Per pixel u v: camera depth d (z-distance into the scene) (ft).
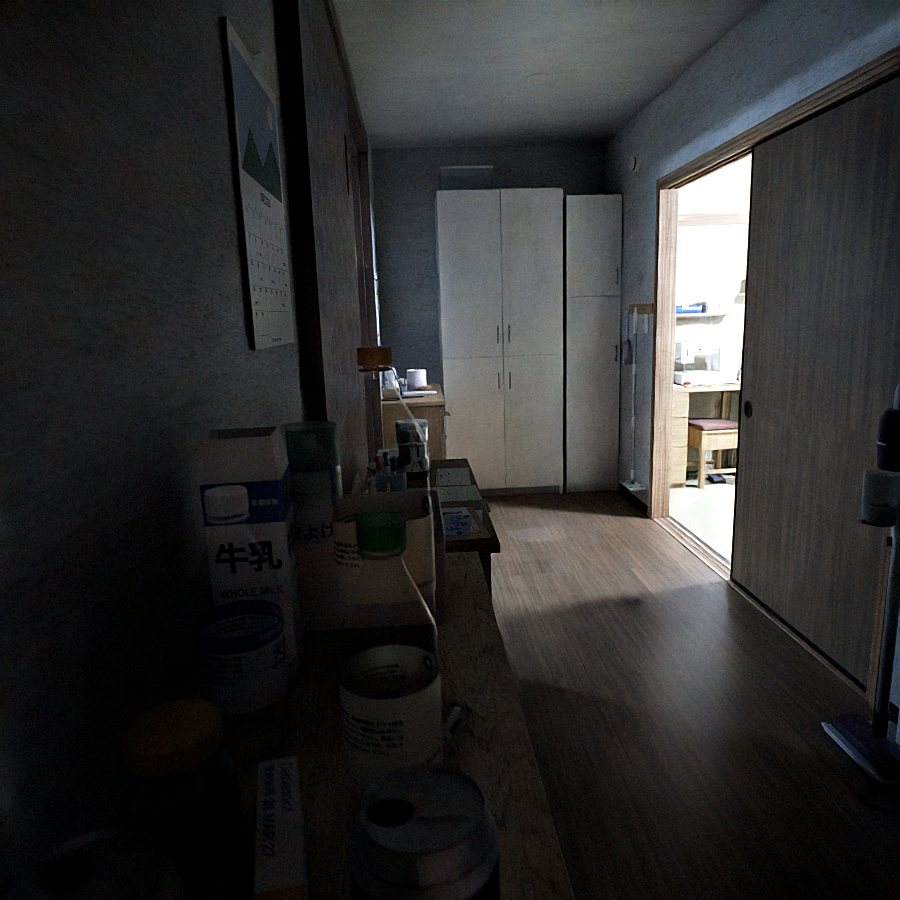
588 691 7.050
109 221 1.623
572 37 8.932
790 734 6.210
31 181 1.289
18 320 1.228
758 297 8.614
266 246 3.271
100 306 1.558
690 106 10.190
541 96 11.357
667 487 12.658
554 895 1.233
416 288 15.126
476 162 14.662
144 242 1.834
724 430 14.486
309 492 2.288
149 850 0.879
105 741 1.484
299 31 3.957
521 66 9.933
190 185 2.246
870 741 5.814
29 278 1.269
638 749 6.086
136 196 1.792
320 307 4.340
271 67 3.731
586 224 13.597
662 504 12.720
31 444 1.253
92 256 1.528
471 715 1.804
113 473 1.587
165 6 2.070
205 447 1.863
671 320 12.031
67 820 1.312
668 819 5.231
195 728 1.266
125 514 1.642
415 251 14.964
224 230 2.640
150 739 1.237
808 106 7.184
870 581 6.679
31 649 1.222
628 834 5.096
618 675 7.338
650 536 11.783
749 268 8.809
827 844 4.919
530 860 1.316
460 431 14.303
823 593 7.485
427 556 1.910
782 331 8.088
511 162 14.703
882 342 6.355
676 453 14.562
